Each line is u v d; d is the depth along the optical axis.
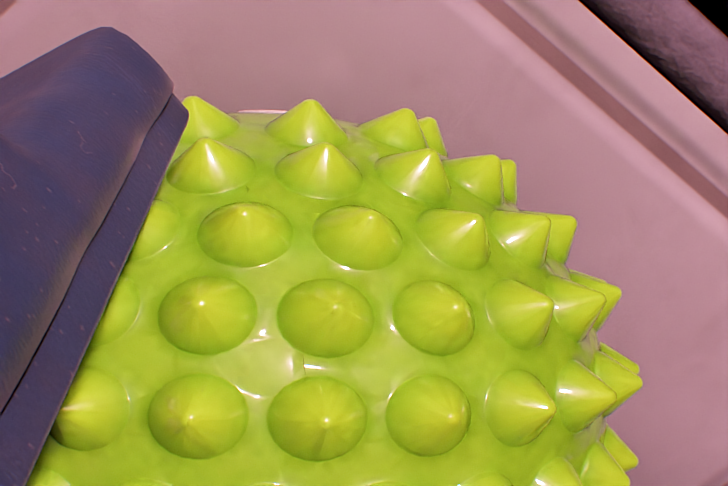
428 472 0.108
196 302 0.102
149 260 0.109
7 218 0.060
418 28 0.172
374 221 0.109
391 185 0.119
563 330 0.123
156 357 0.105
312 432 0.101
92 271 0.067
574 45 0.175
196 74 0.173
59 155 0.072
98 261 0.068
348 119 0.177
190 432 0.100
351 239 0.109
